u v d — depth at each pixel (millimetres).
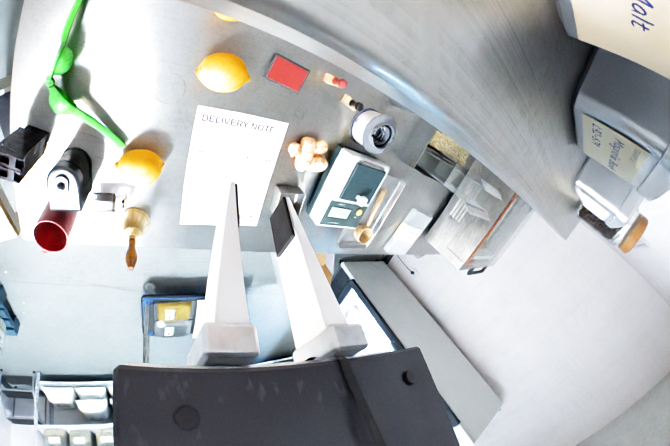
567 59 60
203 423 51
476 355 2027
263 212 718
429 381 102
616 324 1162
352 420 73
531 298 1726
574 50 59
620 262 1197
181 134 486
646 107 50
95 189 446
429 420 87
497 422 1736
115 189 473
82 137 374
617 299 1185
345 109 635
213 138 525
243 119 532
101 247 1311
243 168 606
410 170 901
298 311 127
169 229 604
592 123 76
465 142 68
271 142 599
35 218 389
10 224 375
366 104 652
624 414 913
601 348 1219
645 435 583
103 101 361
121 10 280
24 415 1285
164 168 509
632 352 1019
